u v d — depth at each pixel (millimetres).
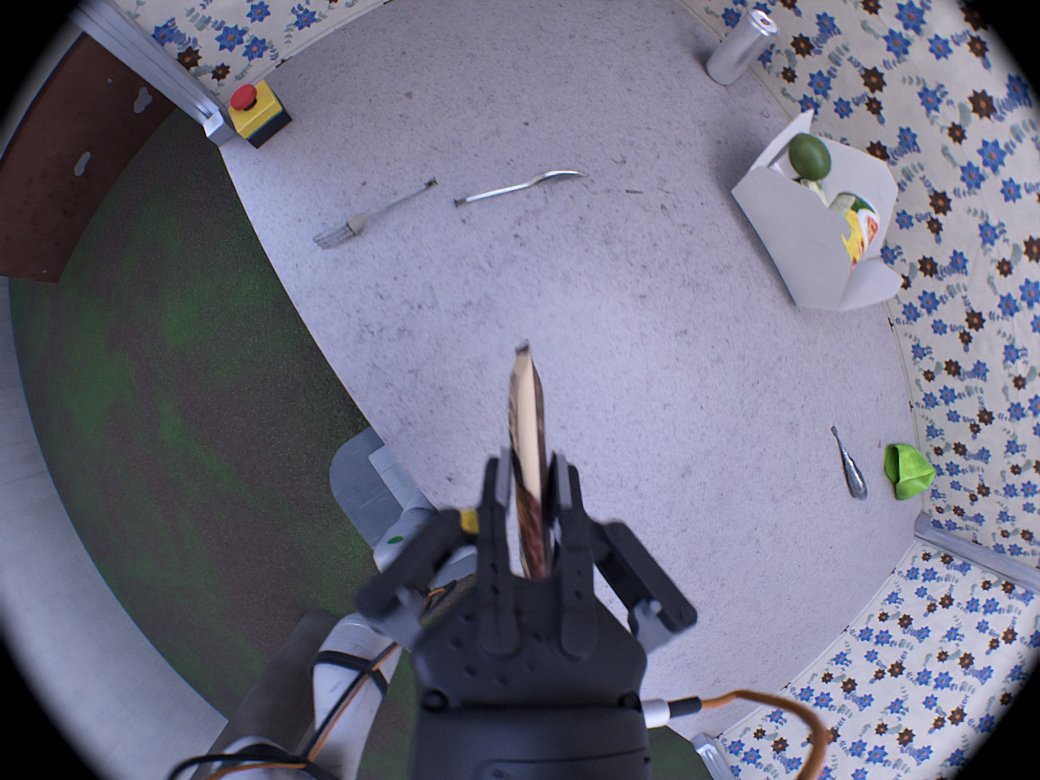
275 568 1080
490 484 163
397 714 1166
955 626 259
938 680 207
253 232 1001
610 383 412
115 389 954
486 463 174
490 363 399
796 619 480
